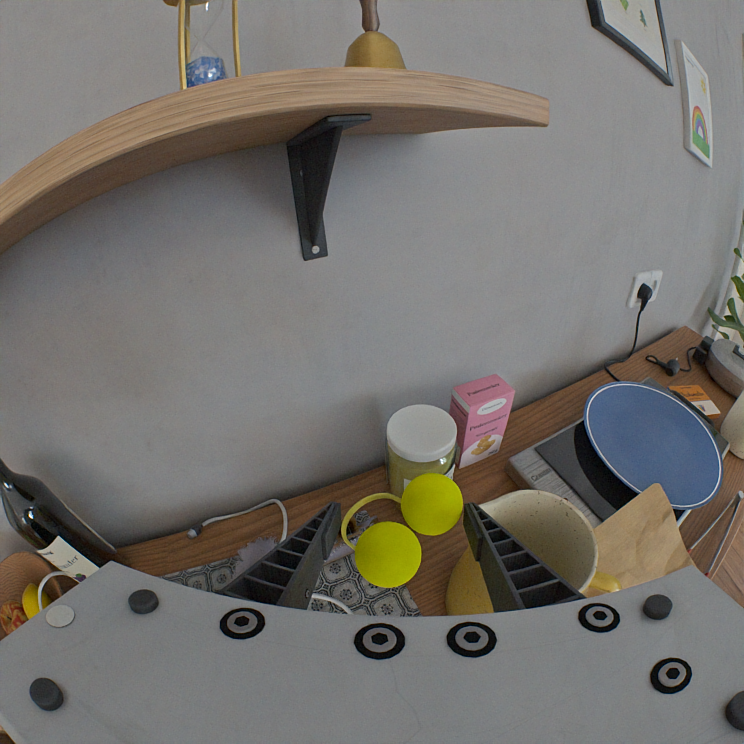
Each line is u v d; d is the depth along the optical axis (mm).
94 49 88
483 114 130
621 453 388
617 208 411
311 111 110
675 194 453
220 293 280
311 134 168
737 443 370
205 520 440
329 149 165
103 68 109
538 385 587
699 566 264
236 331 308
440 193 305
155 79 145
